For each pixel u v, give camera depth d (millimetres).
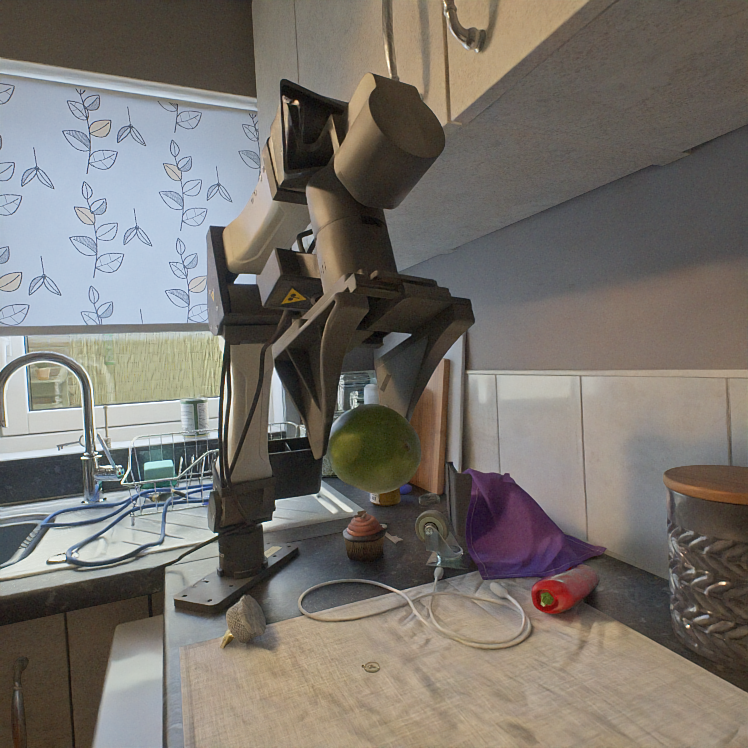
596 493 719
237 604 525
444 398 1046
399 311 330
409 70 528
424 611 568
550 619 538
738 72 403
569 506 770
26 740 665
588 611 550
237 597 629
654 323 628
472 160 558
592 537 731
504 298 899
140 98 1298
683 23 338
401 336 1297
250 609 526
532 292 831
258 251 526
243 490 630
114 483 1240
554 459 795
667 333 613
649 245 628
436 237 911
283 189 417
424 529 715
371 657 486
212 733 396
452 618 550
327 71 767
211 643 525
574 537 756
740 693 410
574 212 738
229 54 1358
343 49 700
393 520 896
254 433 622
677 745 360
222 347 597
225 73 1354
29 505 1123
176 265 1333
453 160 555
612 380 683
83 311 1246
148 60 1279
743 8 326
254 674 468
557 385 779
